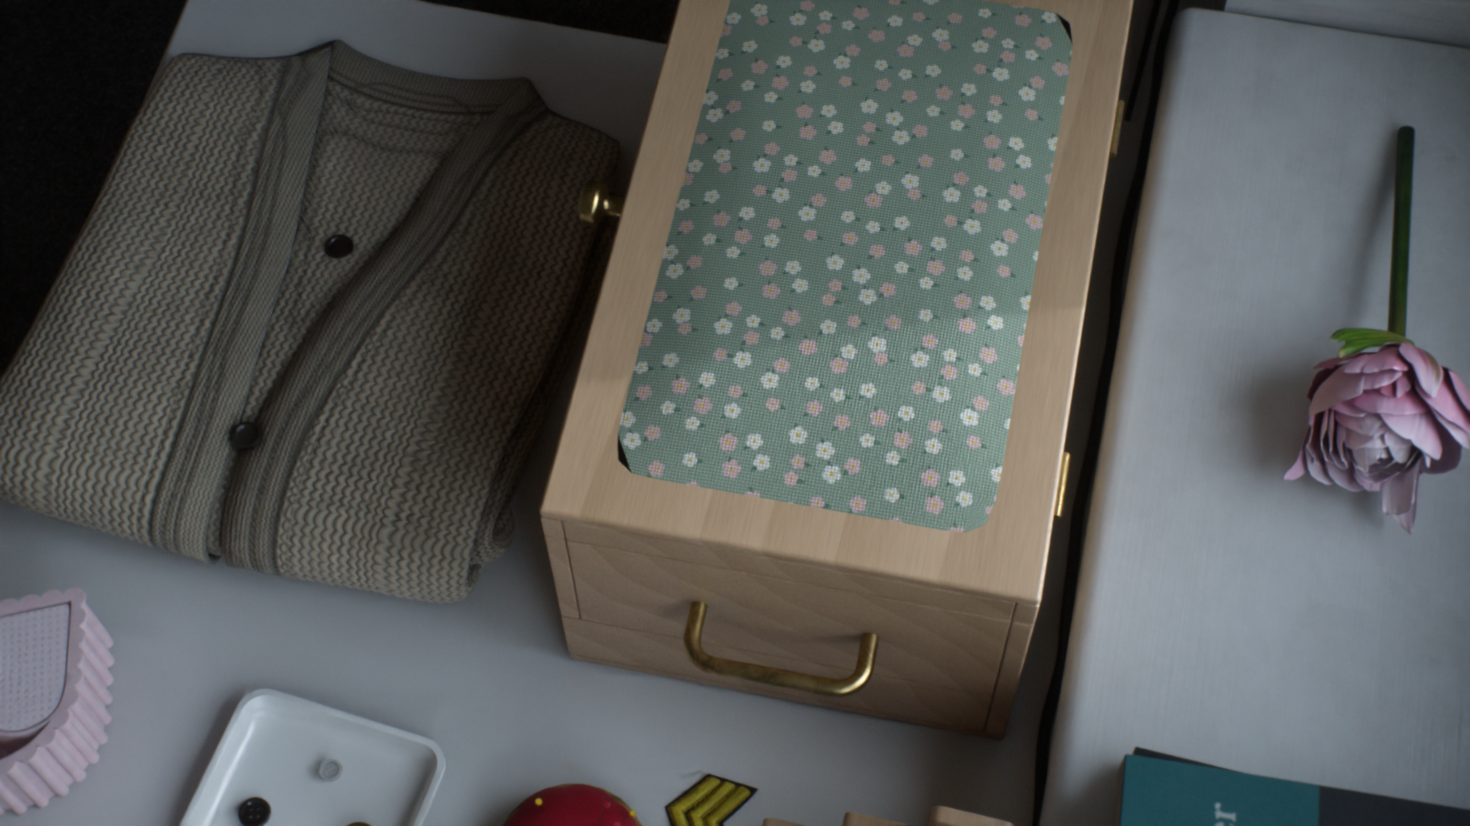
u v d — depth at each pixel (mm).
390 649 1118
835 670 1048
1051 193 1032
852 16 1080
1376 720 980
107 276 1175
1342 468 1012
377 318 1156
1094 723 981
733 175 1033
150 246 1191
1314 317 1080
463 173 1223
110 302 1165
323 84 1270
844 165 1032
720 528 951
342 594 1133
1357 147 1127
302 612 1128
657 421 975
